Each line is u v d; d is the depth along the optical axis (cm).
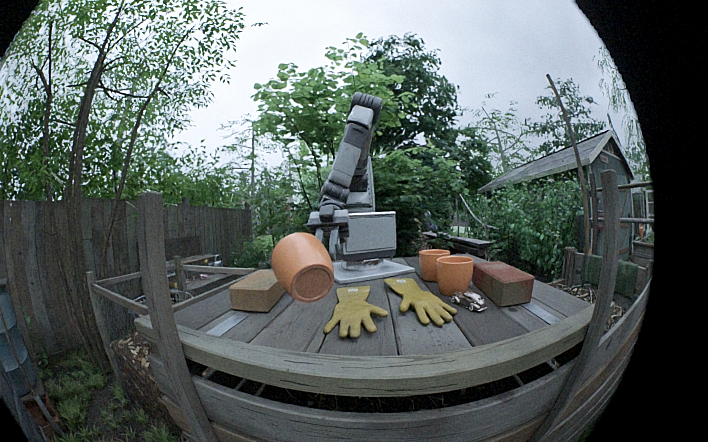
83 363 94.6
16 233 56.2
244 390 68.0
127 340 96.2
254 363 28.5
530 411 13.7
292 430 26.9
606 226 9.1
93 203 149.5
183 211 287.4
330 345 37.1
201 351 31.4
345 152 59.0
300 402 67.2
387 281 67.6
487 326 31.3
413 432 21.2
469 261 48.9
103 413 59.1
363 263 87.9
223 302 62.4
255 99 267.2
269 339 40.4
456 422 19.2
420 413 22.2
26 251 67.6
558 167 215.4
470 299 40.9
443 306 43.4
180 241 268.4
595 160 115.5
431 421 20.5
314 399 67.6
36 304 70.1
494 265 49.9
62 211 111.8
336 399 63.6
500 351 20.0
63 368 74.4
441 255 64.5
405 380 22.2
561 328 15.7
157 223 30.5
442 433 19.7
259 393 78.5
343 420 24.5
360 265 88.4
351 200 90.1
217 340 34.8
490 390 48.8
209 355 30.9
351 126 58.5
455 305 45.3
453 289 50.7
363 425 23.5
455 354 23.8
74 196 106.3
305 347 36.9
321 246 42.1
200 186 399.3
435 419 20.3
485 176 676.8
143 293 198.7
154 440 57.4
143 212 28.7
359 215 86.4
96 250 152.1
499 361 18.2
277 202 328.5
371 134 70.5
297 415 26.5
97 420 51.2
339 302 57.5
